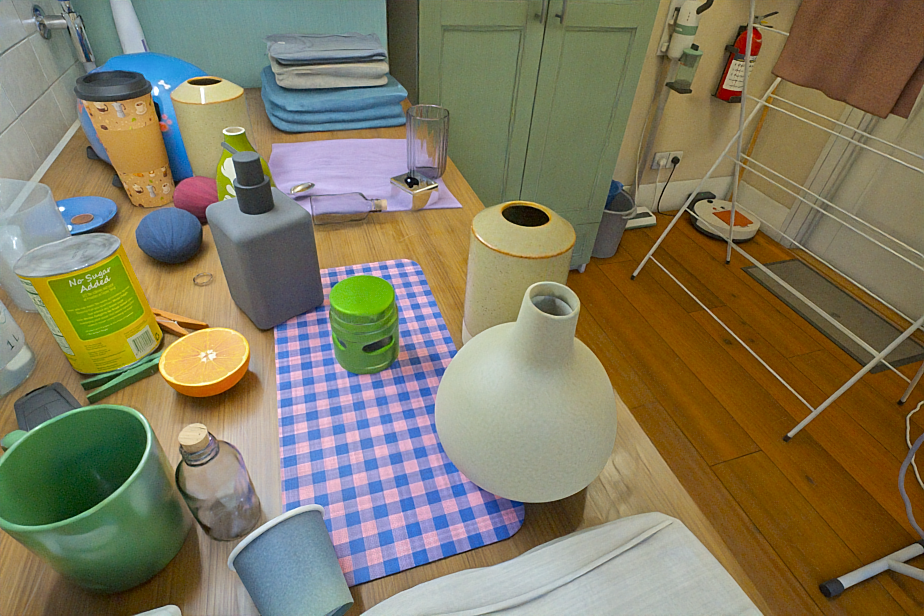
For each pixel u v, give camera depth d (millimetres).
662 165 2471
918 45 1070
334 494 364
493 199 1774
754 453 1493
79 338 405
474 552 339
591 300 2034
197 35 1003
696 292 2126
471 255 423
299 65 882
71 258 395
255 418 413
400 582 321
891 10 1110
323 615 266
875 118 2054
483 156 1652
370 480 374
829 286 2219
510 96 1548
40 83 764
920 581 1220
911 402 1700
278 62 898
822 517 1342
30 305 502
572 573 308
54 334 408
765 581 1200
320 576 279
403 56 1552
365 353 439
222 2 982
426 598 287
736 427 1567
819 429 1581
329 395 435
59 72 835
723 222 2464
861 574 1200
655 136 2383
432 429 414
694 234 2521
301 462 382
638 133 2340
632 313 1985
